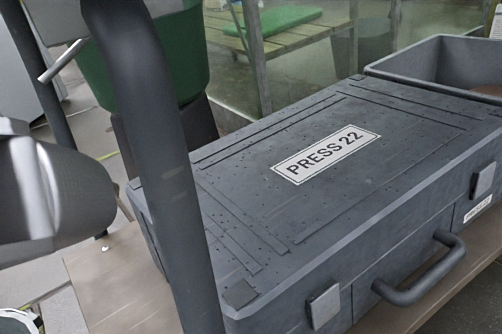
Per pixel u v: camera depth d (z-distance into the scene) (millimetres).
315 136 581
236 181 513
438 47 916
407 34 2300
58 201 75
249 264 385
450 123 551
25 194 71
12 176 71
